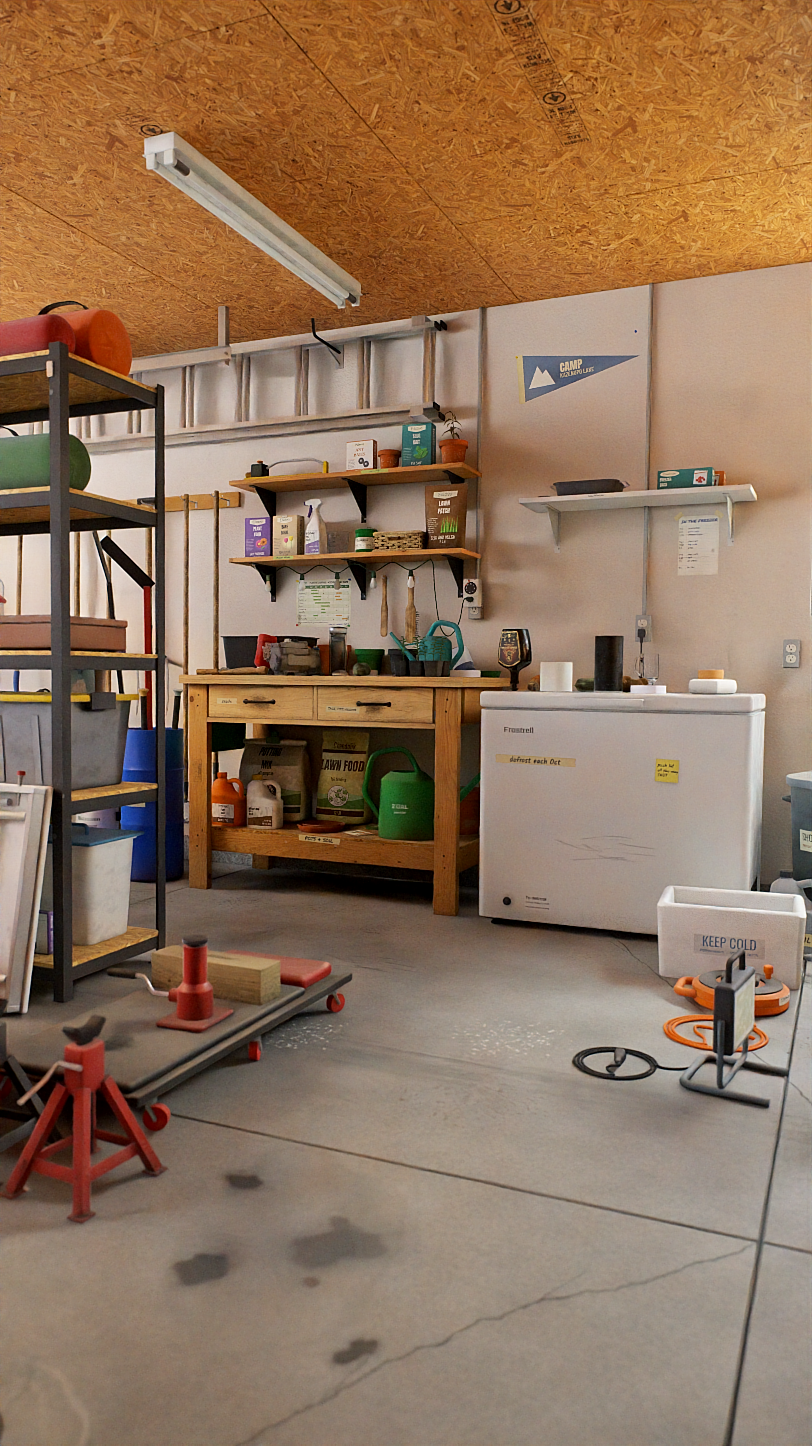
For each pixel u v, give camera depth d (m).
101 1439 1.205
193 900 4.101
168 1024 2.299
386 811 4.055
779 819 3.910
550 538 4.220
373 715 3.963
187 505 4.798
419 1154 1.934
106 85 2.696
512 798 3.676
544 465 4.217
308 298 4.200
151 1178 1.832
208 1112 2.111
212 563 4.880
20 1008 2.702
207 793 4.293
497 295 4.147
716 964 3.050
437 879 3.886
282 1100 2.175
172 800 4.468
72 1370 1.324
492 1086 2.260
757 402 3.879
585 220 3.461
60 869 2.789
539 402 4.214
